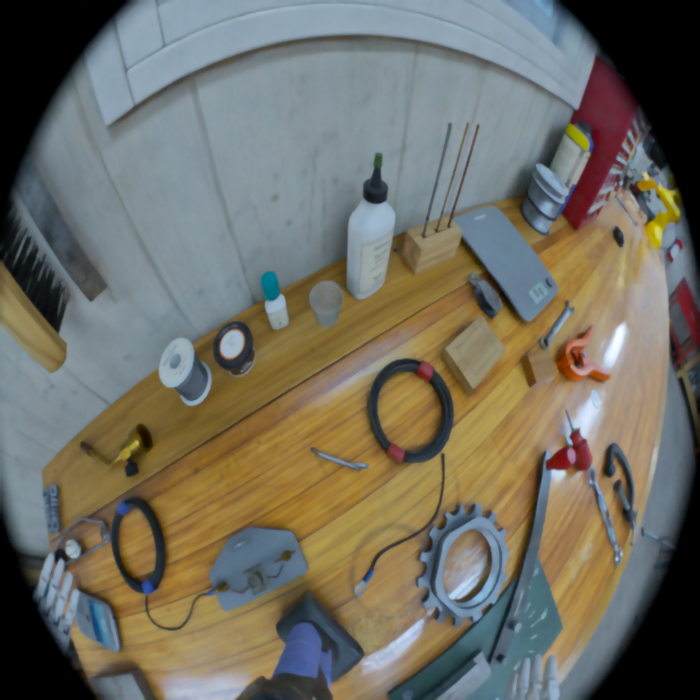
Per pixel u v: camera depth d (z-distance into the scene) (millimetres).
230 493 277
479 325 348
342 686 195
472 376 318
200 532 256
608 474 265
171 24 77
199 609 219
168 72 104
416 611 232
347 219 359
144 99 107
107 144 115
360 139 268
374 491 285
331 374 336
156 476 275
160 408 310
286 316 344
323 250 380
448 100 264
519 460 295
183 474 280
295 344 351
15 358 126
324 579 247
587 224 560
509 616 208
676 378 1417
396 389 330
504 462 295
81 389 248
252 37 120
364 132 262
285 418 313
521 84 261
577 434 279
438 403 324
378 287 379
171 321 302
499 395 329
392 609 234
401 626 225
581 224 521
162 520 255
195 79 131
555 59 204
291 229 320
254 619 223
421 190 385
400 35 162
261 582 229
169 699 152
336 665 187
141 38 69
